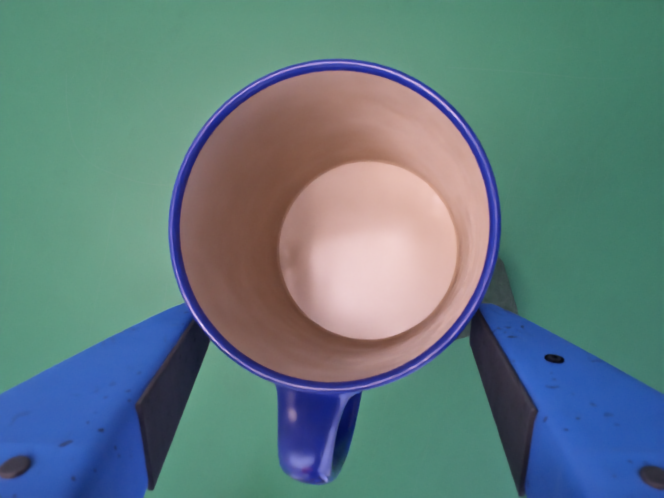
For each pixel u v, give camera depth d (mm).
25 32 563
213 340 133
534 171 522
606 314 528
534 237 528
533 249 530
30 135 573
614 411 101
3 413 100
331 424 141
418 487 565
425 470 563
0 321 598
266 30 536
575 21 505
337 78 142
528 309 536
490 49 516
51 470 86
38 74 566
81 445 92
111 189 569
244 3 536
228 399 578
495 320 141
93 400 105
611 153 513
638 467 87
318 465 145
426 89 131
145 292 576
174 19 545
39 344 595
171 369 123
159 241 569
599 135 513
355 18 526
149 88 555
